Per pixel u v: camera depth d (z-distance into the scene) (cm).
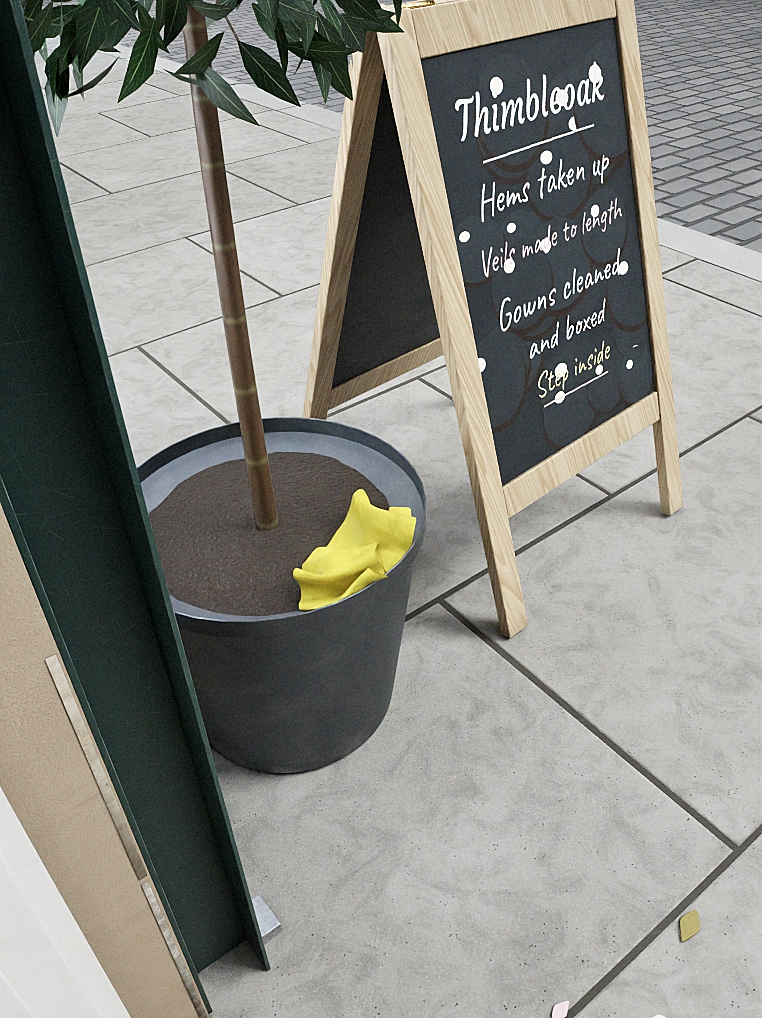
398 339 161.6
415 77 106.3
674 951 101.4
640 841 112.8
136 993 83.6
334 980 100.1
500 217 121.1
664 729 126.5
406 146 108.7
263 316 236.8
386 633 110.8
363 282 141.9
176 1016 90.8
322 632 100.1
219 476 121.7
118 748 73.7
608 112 130.8
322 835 115.0
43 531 58.7
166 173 339.0
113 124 401.2
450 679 135.4
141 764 76.6
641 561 155.0
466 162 115.1
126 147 370.3
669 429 157.3
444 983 99.5
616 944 102.4
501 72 115.8
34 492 56.8
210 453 125.9
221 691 107.7
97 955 76.5
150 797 79.6
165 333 230.5
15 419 53.5
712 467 176.5
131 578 65.6
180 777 80.9
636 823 114.9
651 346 149.6
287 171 335.7
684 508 166.4
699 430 187.1
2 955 63.8
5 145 45.5
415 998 98.3
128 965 80.3
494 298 123.5
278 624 95.7
